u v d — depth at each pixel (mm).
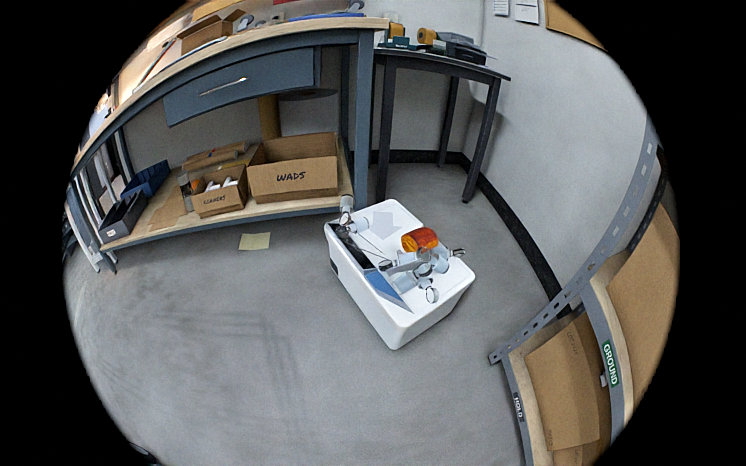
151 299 777
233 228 1114
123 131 695
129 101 267
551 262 887
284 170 758
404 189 1367
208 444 430
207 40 436
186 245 1022
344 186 931
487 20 719
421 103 1266
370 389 674
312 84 545
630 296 227
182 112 463
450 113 1267
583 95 437
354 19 368
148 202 895
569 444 262
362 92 572
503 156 1136
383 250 760
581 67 351
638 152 263
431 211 1249
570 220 739
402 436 563
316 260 1006
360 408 628
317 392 655
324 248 1050
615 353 214
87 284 665
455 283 687
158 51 430
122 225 658
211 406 545
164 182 1025
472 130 1376
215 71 411
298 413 597
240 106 1054
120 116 295
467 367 719
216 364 661
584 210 646
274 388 645
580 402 307
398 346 744
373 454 518
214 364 659
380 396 658
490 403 618
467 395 649
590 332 385
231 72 437
